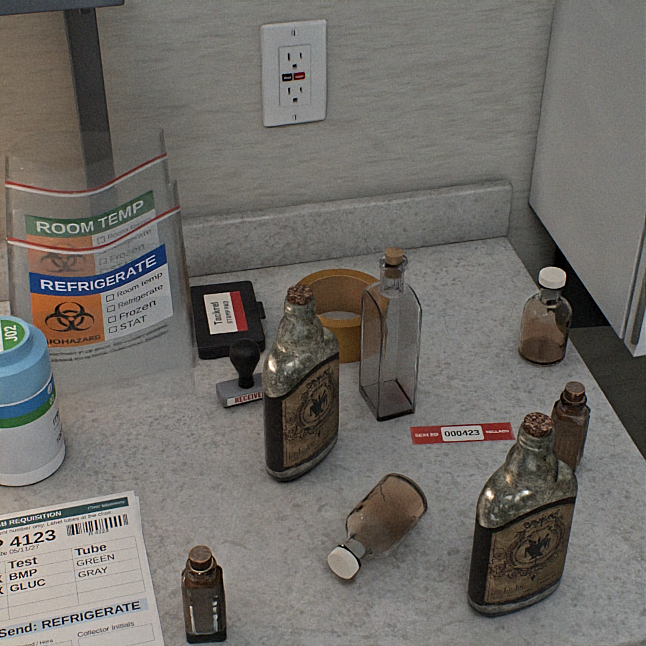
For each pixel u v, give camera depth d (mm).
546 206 1418
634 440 1782
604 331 1635
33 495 1134
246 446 1186
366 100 1340
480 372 1274
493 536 959
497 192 1427
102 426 1207
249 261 1407
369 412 1225
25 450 1115
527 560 984
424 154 1400
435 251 1446
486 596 1002
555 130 1361
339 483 1147
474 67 1346
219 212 1385
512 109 1390
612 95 1209
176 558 1075
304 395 1088
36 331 1108
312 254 1421
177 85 1279
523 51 1347
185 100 1291
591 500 1132
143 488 1142
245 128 1327
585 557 1078
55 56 1230
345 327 1254
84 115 1215
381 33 1295
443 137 1392
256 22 1256
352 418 1218
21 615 1026
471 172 1430
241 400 1226
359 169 1392
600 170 1259
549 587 1026
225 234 1377
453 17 1303
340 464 1167
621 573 1065
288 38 1269
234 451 1180
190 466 1164
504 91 1373
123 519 1110
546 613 1030
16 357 1070
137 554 1078
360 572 1064
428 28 1304
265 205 1393
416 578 1059
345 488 1142
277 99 1308
